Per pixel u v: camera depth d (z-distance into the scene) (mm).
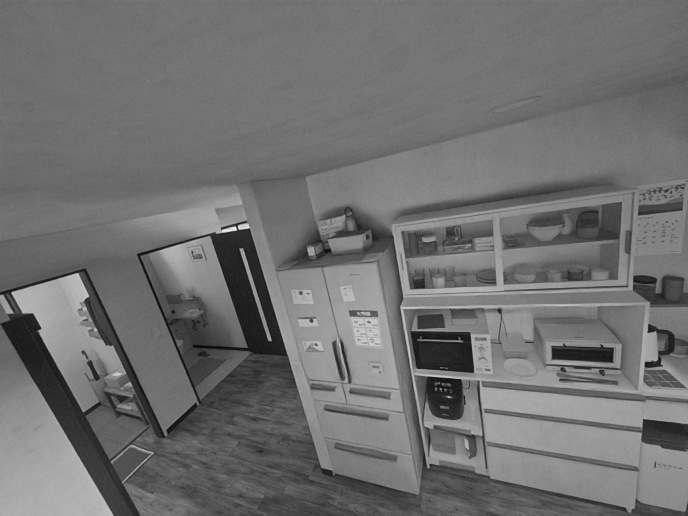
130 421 3366
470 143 1732
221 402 3352
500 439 1771
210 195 2044
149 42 243
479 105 848
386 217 2082
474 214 1555
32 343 680
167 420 3037
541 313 1873
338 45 317
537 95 890
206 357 4519
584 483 1653
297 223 2049
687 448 1430
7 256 2074
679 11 438
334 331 1707
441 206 1913
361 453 1920
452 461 2002
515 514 1728
